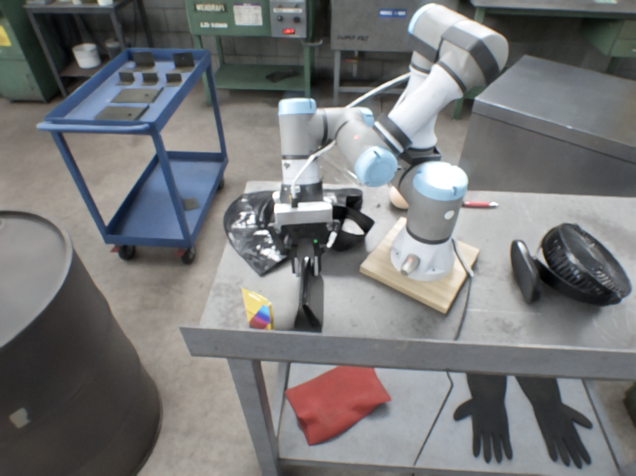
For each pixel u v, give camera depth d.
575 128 1.578
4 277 0.990
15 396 0.914
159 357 1.778
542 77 1.945
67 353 1.005
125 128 1.492
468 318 0.745
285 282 0.805
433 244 0.745
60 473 1.156
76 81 3.907
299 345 0.648
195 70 1.973
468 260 0.827
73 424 1.094
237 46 3.843
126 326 1.893
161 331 1.875
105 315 1.198
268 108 3.522
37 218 1.152
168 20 3.718
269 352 0.669
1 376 0.866
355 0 2.924
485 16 3.527
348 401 1.327
